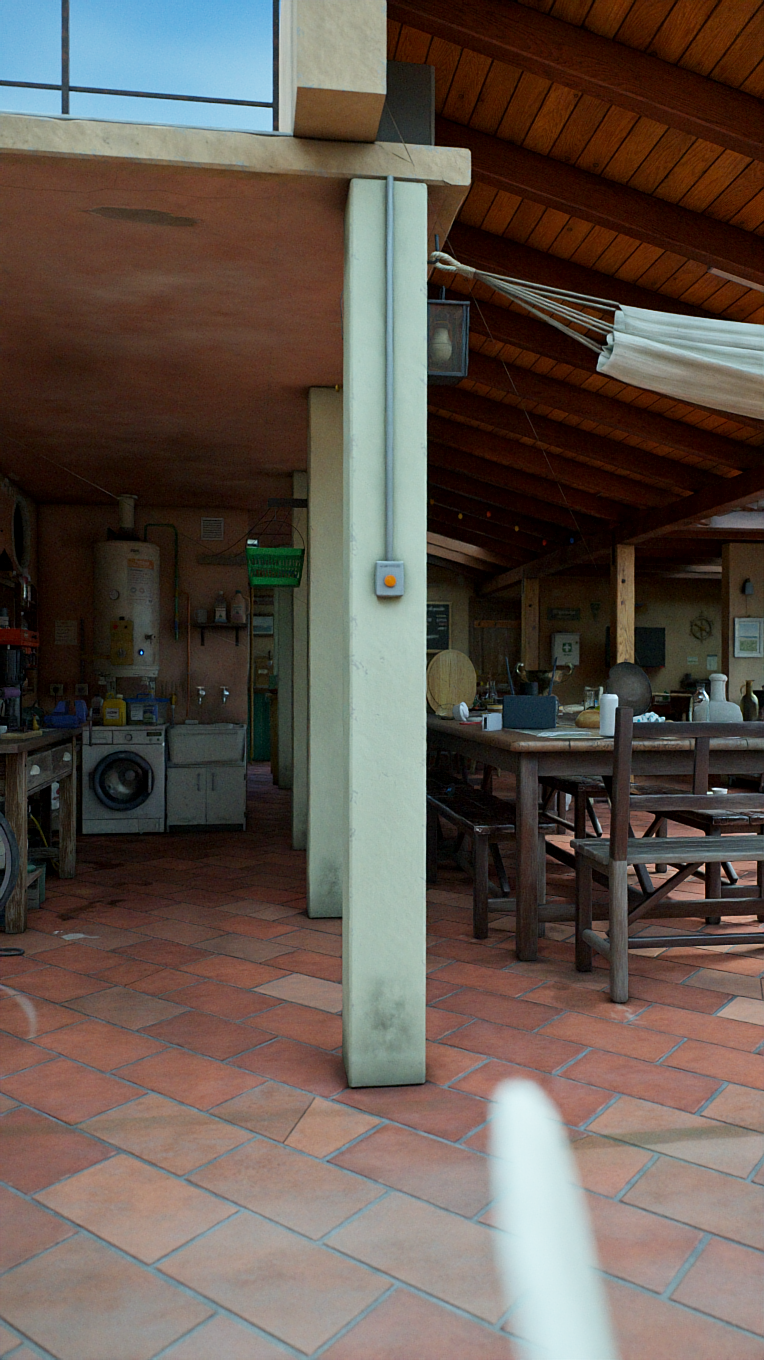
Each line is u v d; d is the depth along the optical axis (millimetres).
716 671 13028
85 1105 2248
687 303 4300
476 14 2834
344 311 2477
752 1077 2413
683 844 3222
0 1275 1613
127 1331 1470
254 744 11577
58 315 3216
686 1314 1512
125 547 6190
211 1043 2632
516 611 12693
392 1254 1668
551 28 2865
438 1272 1618
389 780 2344
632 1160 1996
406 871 2351
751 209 3511
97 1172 1943
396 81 2764
